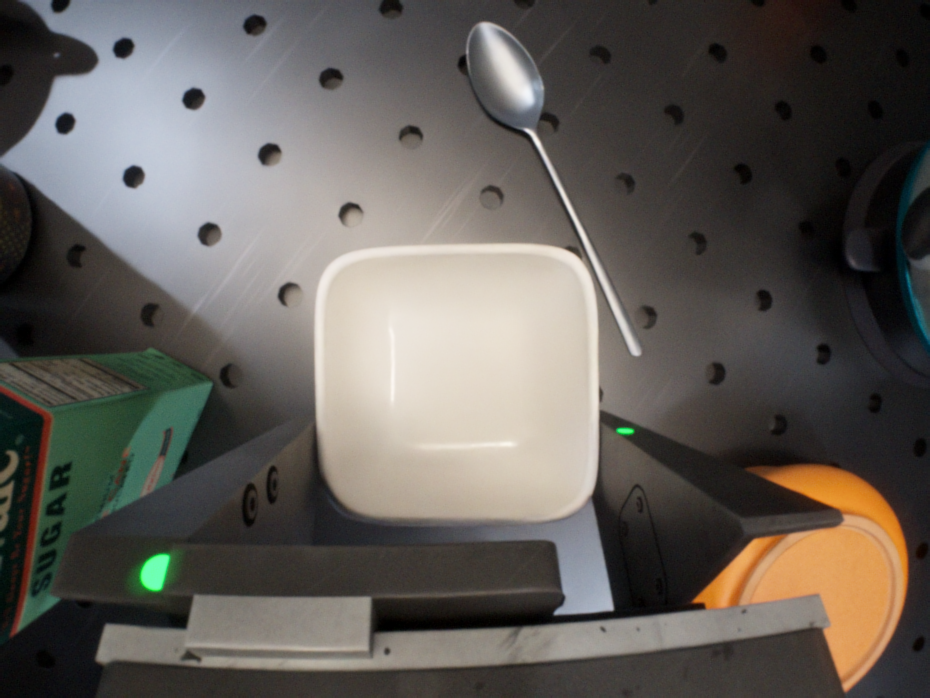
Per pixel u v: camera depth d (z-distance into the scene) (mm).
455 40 281
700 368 297
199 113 269
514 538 288
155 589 69
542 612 75
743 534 79
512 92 283
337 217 277
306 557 69
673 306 295
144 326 268
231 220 271
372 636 66
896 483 313
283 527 123
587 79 289
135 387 200
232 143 271
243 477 104
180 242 269
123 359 228
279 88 273
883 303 284
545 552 72
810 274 304
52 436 144
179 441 248
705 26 296
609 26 290
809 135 303
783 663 65
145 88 265
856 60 307
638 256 293
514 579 69
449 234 283
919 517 316
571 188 289
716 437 299
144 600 68
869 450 310
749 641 68
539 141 277
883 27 309
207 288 271
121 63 263
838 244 306
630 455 131
